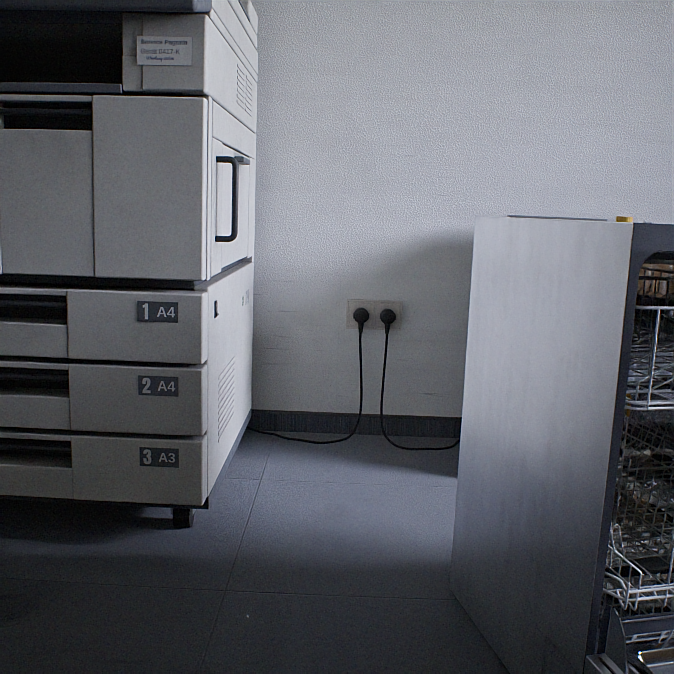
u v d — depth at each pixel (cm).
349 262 196.1
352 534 140.7
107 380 126.0
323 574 124.7
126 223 121.0
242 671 97.3
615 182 191.3
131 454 128.3
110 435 128.8
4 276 127.1
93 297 123.5
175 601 114.1
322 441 196.6
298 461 180.4
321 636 106.3
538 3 183.7
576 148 190.0
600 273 76.5
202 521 143.9
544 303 88.5
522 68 186.6
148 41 116.0
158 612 110.8
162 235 121.3
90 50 145.8
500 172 191.4
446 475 174.3
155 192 120.1
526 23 184.6
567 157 190.4
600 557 77.1
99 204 120.5
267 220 194.5
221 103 131.8
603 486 75.9
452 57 186.4
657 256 74.6
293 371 201.6
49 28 127.3
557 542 85.2
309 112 189.4
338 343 200.0
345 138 190.4
